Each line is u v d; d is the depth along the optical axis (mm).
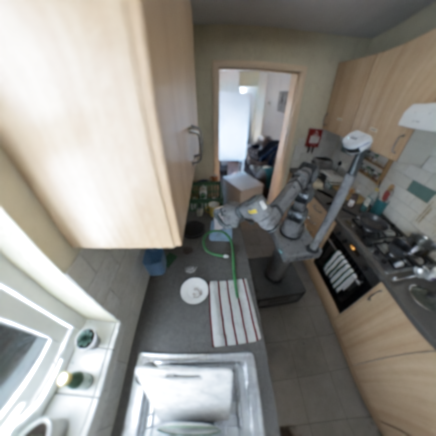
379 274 902
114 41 157
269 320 1531
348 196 1576
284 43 1307
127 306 660
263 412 475
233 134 2795
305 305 1625
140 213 333
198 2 878
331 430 880
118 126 225
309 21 1059
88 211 325
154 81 206
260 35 1272
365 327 994
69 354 475
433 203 934
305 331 1427
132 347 648
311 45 1301
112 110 210
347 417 918
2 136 213
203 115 1761
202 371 340
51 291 433
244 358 620
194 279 901
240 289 864
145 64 179
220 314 763
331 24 1070
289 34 1254
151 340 675
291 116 1786
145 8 154
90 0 135
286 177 2285
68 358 467
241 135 2803
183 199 447
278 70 1485
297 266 2011
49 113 201
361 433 868
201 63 1434
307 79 1509
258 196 581
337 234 1331
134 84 191
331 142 1943
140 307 784
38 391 380
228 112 2565
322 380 1105
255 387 537
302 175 697
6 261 323
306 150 2021
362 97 1183
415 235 981
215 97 1631
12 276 334
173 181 332
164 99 259
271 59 1406
